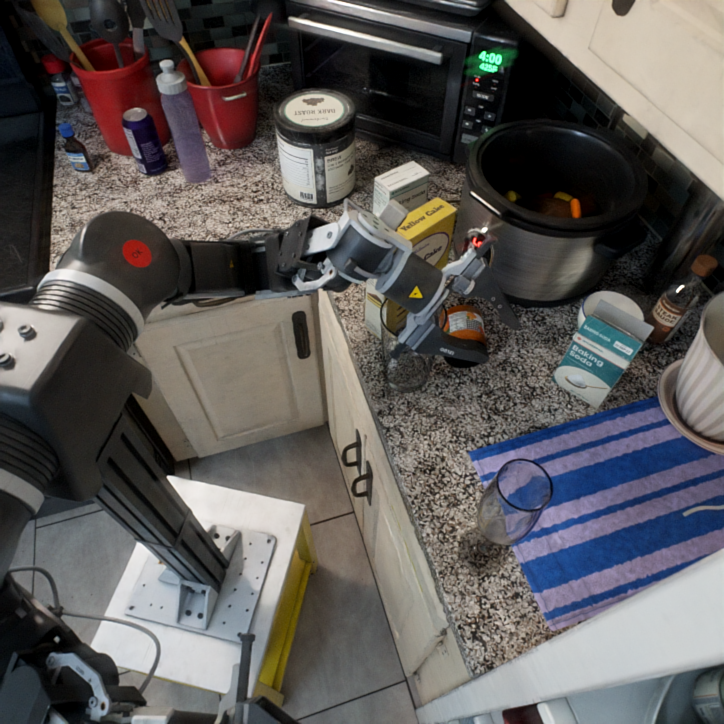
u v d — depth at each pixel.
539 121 0.898
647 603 0.250
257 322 1.216
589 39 0.639
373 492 1.055
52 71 1.193
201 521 1.113
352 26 1.006
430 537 0.681
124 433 0.591
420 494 0.715
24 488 0.421
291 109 0.962
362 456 1.084
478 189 0.790
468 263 0.564
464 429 0.772
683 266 0.861
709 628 0.213
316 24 0.996
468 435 0.766
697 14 0.482
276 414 1.556
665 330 0.821
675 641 0.237
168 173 1.119
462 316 0.811
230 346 1.255
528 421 0.780
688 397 0.715
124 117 1.025
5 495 0.409
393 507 0.853
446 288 0.586
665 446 0.753
